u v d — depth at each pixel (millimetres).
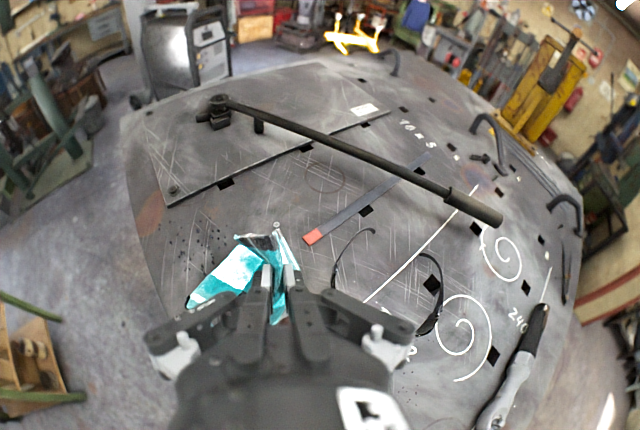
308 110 484
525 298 296
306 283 286
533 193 468
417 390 215
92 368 605
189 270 271
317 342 79
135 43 1208
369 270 307
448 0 2733
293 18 2517
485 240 360
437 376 225
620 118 1157
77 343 644
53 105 872
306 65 624
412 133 508
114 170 1285
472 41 1360
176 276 263
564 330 253
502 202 425
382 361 77
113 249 990
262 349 75
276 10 2883
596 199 1255
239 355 69
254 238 168
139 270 965
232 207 335
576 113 1944
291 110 476
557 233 400
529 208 431
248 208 338
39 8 989
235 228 317
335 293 129
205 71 1233
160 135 391
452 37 1481
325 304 125
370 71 685
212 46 1165
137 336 780
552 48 396
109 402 537
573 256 364
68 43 1085
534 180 505
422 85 694
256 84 528
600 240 1134
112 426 461
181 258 278
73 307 741
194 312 100
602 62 1204
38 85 686
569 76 391
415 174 343
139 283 928
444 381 221
